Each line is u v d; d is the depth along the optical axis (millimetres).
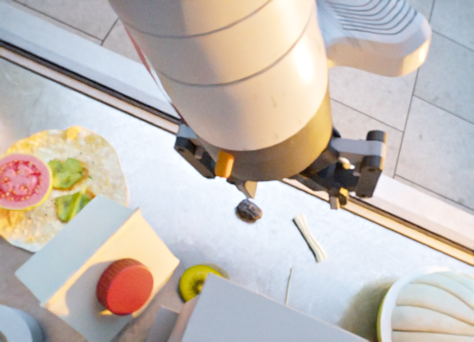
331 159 251
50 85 489
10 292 410
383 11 182
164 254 265
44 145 460
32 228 430
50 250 253
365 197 290
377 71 192
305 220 505
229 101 160
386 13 182
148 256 256
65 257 241
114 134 489
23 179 414
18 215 431
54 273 234
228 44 132
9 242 415
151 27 128
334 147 252
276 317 140
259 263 481
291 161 215
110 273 232
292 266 489
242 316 138
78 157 467
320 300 484
